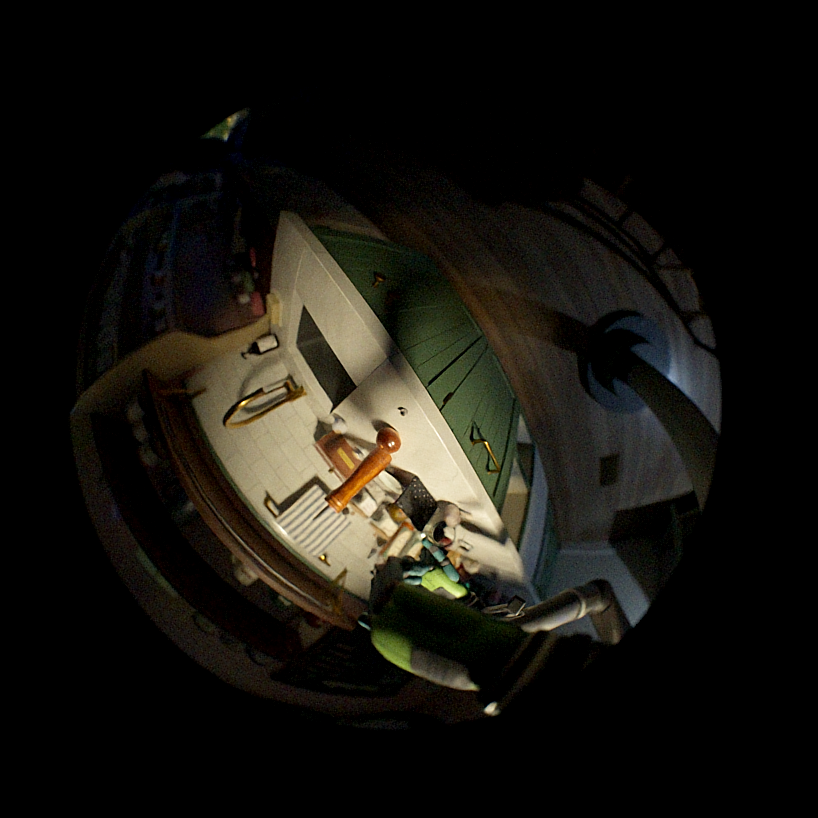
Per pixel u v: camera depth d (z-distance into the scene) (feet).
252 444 1.769
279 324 1.582
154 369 0.871
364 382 1.138
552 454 2.997
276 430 2.013
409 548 2.113
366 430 1.493
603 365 1.598
